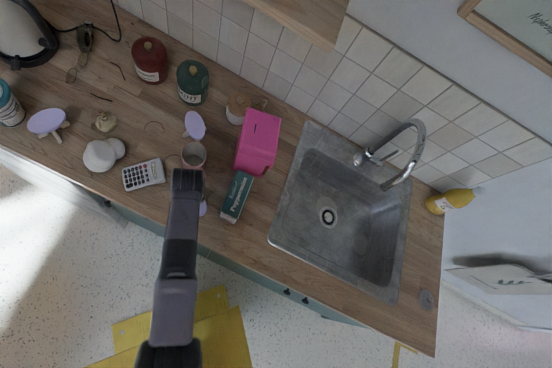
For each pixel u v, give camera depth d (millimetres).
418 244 1071
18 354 1335
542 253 1275
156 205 846
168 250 390
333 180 1197
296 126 1078
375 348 1828
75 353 1396
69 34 933
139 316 1507
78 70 905
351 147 1118
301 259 921
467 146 924
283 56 914
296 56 893
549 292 1383
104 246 1572
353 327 1829
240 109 947
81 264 1516
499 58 679
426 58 748
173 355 320
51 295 1439
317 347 1728
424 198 1148
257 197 945
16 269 1431
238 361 849
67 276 1482
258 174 944
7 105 731
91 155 758
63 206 1575
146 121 917
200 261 1689
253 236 901
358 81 880
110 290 1517
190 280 363
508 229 1226
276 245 909
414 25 692
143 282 1572
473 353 2018
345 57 829
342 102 978
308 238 1135
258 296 1722
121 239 1606
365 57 803
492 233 1298
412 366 1861
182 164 855
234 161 910
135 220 1375
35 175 1080
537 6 564
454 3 622
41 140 812
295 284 892
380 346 1842
